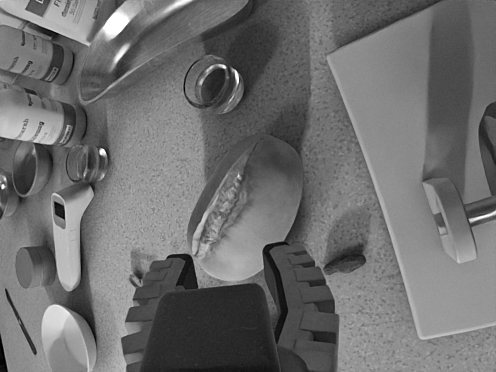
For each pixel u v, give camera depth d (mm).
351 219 242
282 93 277
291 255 145
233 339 51
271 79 283
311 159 261
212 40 320
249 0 268
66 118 394
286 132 273
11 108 331
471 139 183
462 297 180
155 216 346
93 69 380
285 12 279
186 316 58
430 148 196
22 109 342
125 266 367
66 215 364
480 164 180
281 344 93
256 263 238
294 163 231
